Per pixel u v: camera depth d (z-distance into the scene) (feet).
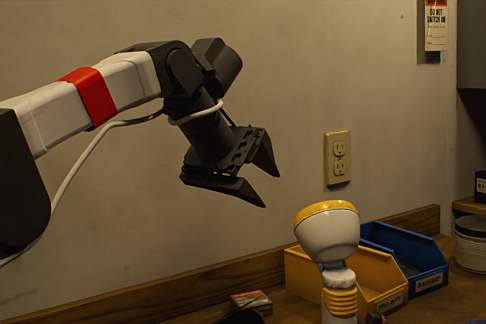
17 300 2.661
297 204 3.532
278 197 3.443
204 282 3.137
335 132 3.615
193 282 3.098
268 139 2.583
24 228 1.663
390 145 3.928
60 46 2.625
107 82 1.932
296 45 3.374
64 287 2.780
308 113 3.489
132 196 2.919
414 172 4.104
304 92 3.452
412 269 3.416
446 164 4.298
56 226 2.721
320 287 3.099
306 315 3.012
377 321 2.714
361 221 3.864
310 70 3.456
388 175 3.955
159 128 2.955
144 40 2.848
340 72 3.591
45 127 1.753
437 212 4.190
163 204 3.023
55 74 2.629
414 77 3.979
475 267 3.429
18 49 2.526
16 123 1.617
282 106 3.373
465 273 3.453
